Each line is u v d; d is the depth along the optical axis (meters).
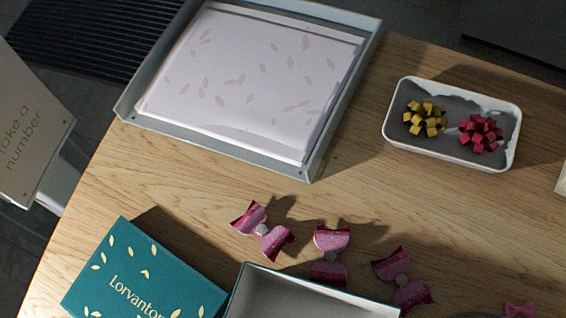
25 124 0.628
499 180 0.699
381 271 0.641
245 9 0.764
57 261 0.663
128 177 0.699
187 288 0.625
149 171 0.701
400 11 1.853
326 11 1.851
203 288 0.625
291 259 0.666
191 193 0.691
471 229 0.679
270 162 0.704
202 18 0.759
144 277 0.628
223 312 0.639
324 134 0.717
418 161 0.706
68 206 0.686
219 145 0.712
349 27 0.772
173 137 0.716
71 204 0.687
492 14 1.563
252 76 0.724
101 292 0.622
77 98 1.753
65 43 1.833
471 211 0.686
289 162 0.695
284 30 0.749
